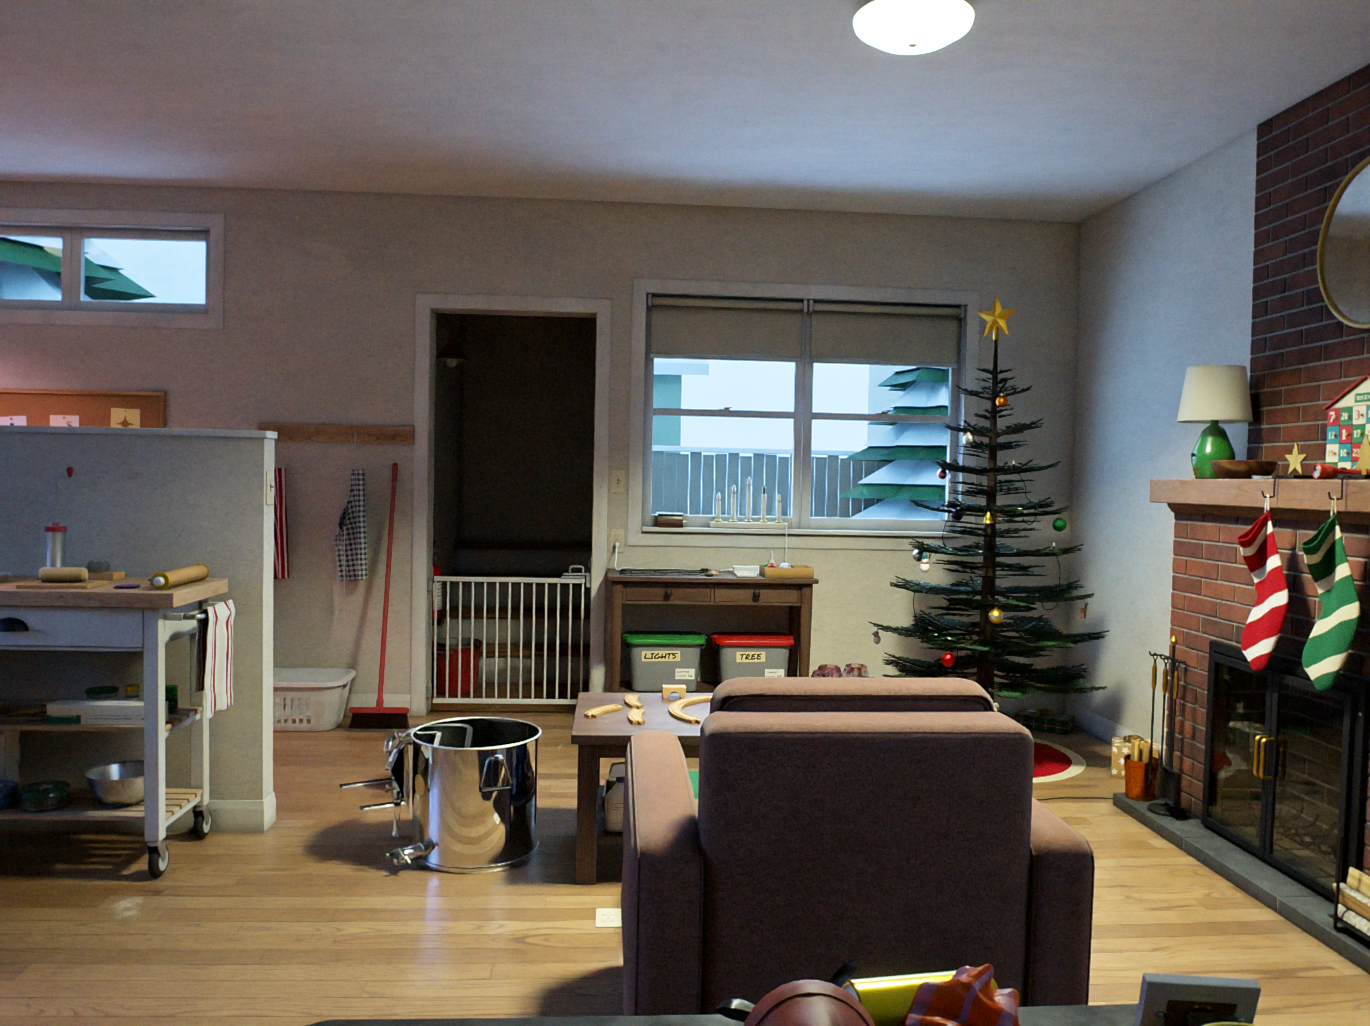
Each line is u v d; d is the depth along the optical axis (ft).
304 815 11.826
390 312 16.596
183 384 16.385
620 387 16.922
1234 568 11.272
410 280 16.603
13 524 10.932
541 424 22.686
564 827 11.661
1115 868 10.713
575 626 20.672
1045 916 5.879
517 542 22.736
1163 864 10.841
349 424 16.609
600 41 10.585
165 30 10.437
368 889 9.769
